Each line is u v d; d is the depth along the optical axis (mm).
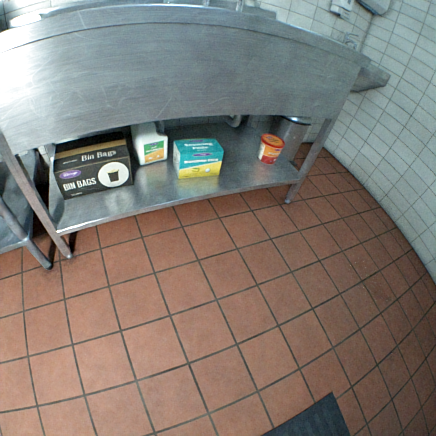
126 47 381
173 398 745
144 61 425
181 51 426
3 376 712
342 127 1454
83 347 811
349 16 642
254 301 952
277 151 1044
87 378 755
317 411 720
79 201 913
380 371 797
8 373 721
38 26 258
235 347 851
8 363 741
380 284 1035
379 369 803
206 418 714
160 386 764
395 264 1116
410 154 1013
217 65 482
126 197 935
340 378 790
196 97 556
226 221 1162
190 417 714
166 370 795
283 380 790
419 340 869
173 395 751
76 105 462
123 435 665
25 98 389
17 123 430
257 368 812
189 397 750
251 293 970
